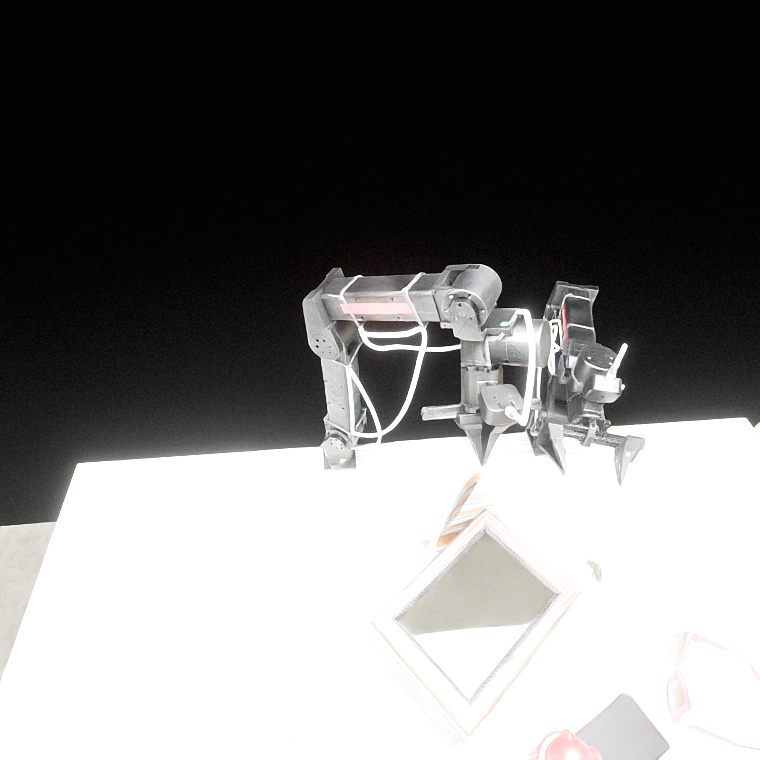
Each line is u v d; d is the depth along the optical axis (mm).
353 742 773
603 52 878
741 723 798
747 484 1089
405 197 1041
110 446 1550
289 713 797
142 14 772
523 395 1578
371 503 1044
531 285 1251
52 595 910
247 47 818
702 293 1333
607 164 1034
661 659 857
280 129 917
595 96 932
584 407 822
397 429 1641
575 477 1093
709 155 1043
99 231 1026
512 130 962
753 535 1011
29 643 857
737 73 928
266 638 869
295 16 794
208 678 827
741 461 1128
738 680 838
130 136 899
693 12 847
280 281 1163
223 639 867
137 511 1023
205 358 1318
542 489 1072
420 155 979
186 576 937
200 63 827
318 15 796
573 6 823
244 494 1053
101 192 967
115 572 940
